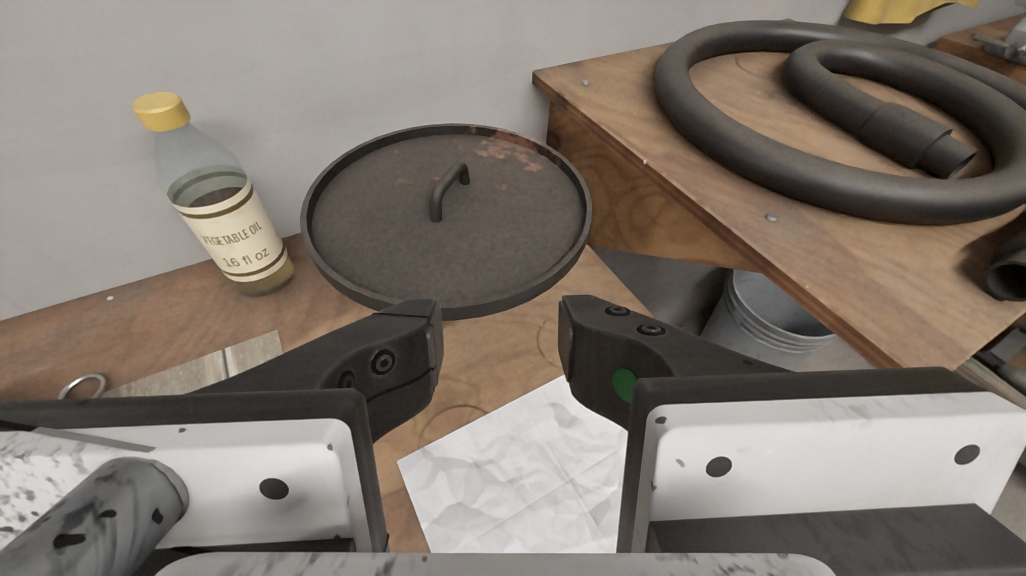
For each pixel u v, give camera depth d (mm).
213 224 381
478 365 421
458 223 376
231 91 396
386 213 382
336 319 448
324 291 472
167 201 433
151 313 443
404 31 434
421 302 114
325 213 384
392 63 449
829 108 468
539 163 449
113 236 430
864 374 54
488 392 403
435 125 472
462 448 367
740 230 355
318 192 398
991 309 311
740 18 656
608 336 93
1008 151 408
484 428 379
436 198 362
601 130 460
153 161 403
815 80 480
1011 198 351
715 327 1294
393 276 338
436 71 478
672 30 606
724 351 82
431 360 102
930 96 514
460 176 404
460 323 452
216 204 370
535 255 361
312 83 425
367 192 403
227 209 378
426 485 347
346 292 327
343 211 385
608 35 559
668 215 462
